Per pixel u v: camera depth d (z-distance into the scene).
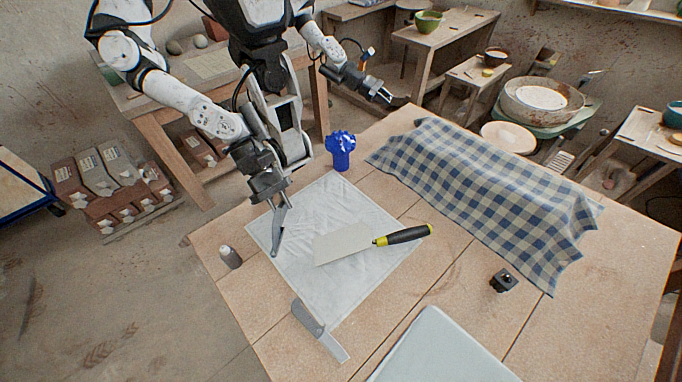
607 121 1.911
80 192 1.414
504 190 0.660
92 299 1.394
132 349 1.236
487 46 2.234
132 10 0.546
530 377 0.485
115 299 1.391
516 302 0.572
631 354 0.504
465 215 0.720
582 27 1.748
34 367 1.199
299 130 1.084
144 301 1.380
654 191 1.766
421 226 0.658
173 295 1.397
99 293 1.415
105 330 1.293
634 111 1.494
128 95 1.175
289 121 1.086
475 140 0.781
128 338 1.267
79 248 1.599
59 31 1.318
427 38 1.713
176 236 1.636
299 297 0.582
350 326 0.550
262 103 0.920
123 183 1.533
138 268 1.503
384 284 0.606
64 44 1.355
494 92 2.054
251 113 0.615
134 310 1.352
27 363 1.210
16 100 1.354
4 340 1.276
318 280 0.615
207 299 1.378
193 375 1.163
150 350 1.231
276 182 0.671
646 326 0.535
